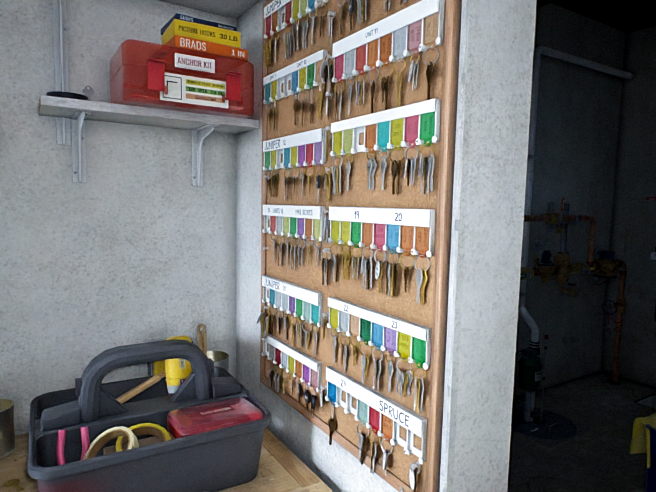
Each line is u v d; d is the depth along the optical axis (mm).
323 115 931
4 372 1095
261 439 948
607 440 2871
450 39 642
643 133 3704
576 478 2464
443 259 670
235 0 1182
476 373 711
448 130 653
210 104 1075
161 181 1239
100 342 1197
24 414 1124
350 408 883
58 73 1095
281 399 1152
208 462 891
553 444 2809
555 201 3482
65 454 876
